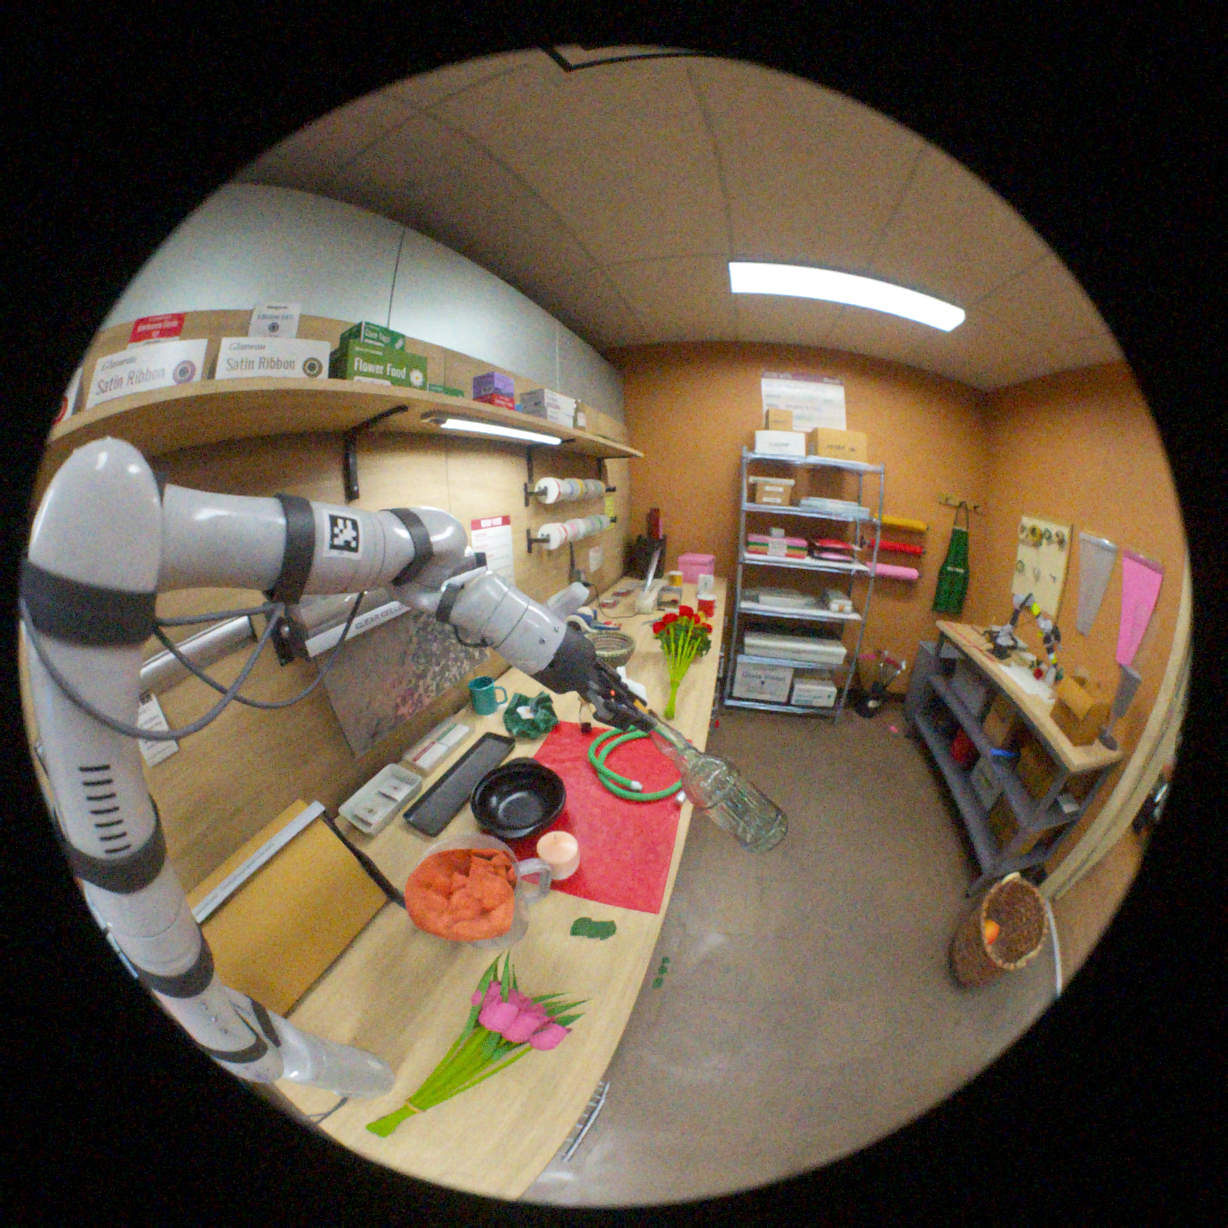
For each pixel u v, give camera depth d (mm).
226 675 388
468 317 816
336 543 195
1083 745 400
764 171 341
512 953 392
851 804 1542
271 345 247
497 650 369
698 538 2524
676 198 579
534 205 614
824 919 973
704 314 1545
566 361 1457
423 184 365
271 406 291
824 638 2245
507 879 396
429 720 928
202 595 335
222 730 370
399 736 819
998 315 415
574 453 1616
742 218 633
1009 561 1367
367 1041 171
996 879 697
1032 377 620
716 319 1592
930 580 1963
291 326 275
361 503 648
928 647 2023
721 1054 524
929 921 734
